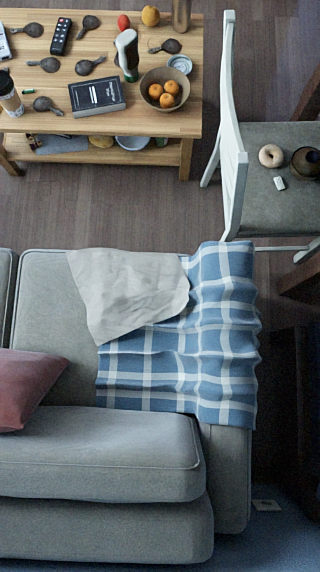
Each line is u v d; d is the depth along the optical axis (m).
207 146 1.803
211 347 1.037
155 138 1.583
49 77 1.390
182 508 0.817
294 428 1.284
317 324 1.235
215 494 0.959
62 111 1.353
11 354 1.037
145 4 1.960
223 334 1.031
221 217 1.734
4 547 0.783
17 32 1.427
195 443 0.912
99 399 1.148
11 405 0.821
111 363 1.167
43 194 1.748
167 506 0.821
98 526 0.793
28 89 1.363
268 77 1.881
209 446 0.992
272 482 1.464
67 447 0.812
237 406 0.994
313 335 1.254
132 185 1.760
